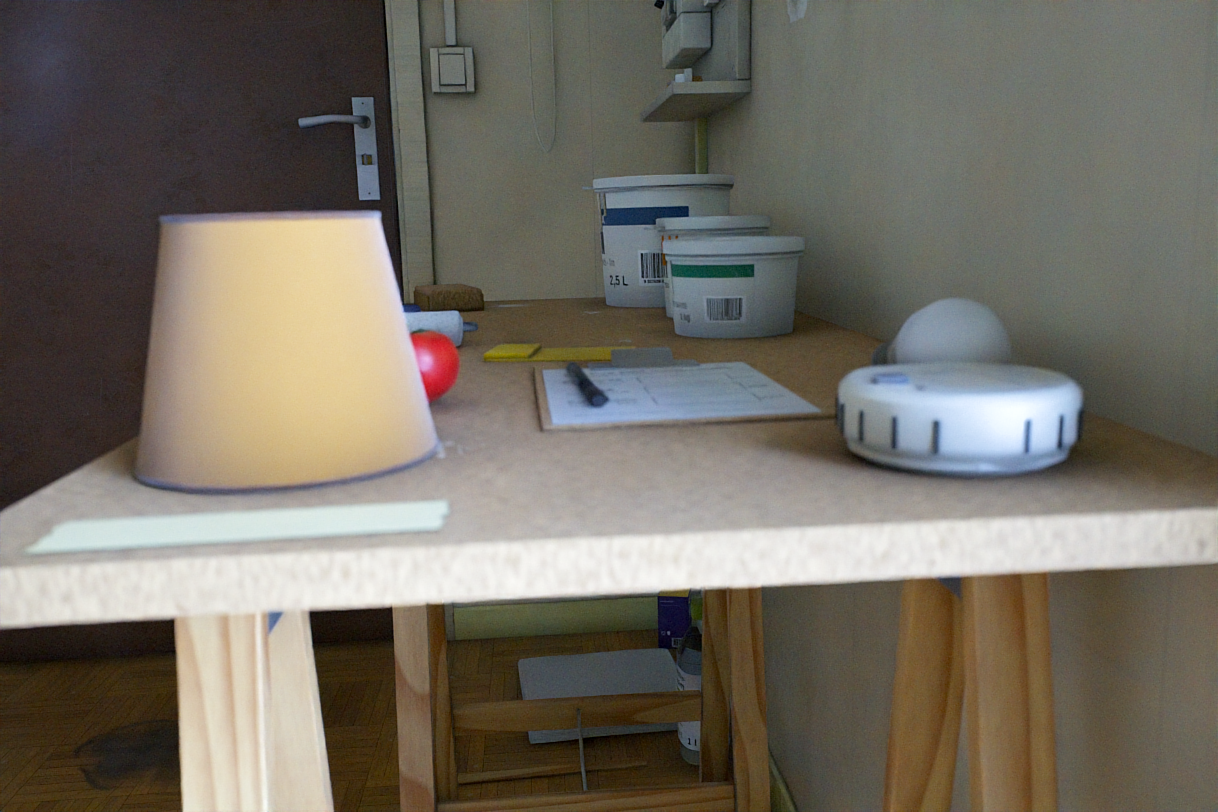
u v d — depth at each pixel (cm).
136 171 197.2
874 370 49.9
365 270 47.2
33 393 203.0
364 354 46.6
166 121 196.0
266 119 197.3
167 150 196.9
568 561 37.0
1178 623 54.2
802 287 126.6
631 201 125.8
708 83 150.1
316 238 45.4
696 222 109.2
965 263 78.7
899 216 92.4
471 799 124.8
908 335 60.6
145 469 46.7
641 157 203.7
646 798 125.3
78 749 176.9
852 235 106.1
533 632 218.6
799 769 138.4
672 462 47.9
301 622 60.1
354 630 216.4
